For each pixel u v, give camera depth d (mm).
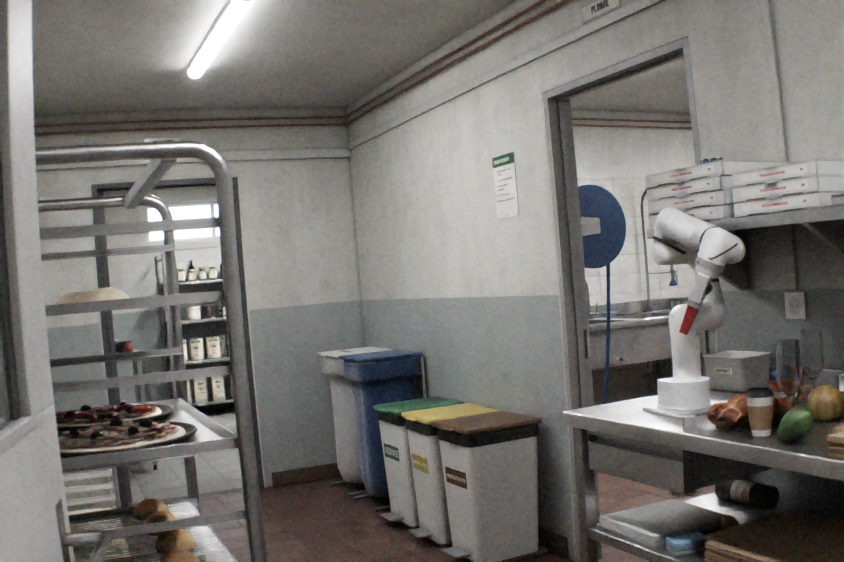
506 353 4285
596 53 3391
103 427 1424
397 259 5445
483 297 4455
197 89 5099
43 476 975
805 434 1798
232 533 4743
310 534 4639
